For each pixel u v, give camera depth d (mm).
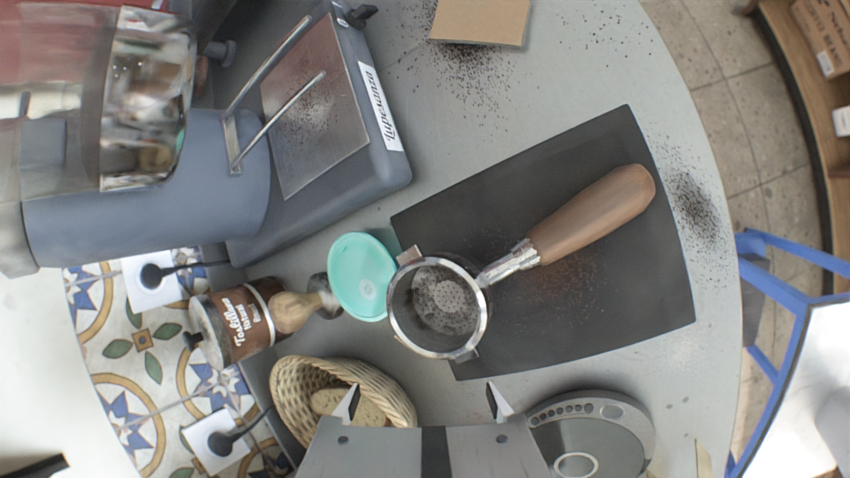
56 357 151
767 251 623
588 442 188
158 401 258
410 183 263
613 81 171
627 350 191
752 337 516
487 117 222
